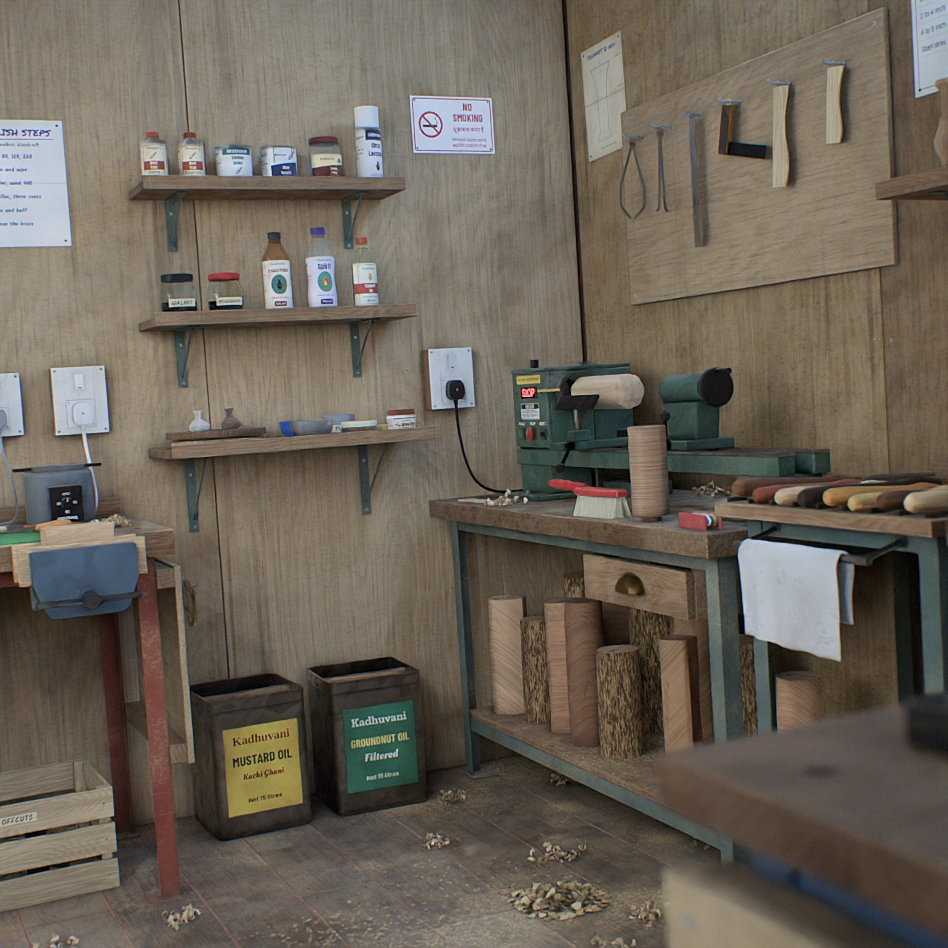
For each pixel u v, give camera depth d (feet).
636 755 10.293
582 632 10.588
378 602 12.109
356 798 11.202
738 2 10.323
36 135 10.812
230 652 11.571
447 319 12.312
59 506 10.139
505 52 12.480
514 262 12.573
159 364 11.263
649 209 11.564
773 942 2.383
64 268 10.933
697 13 10.807
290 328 11.713
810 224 9.699
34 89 10.804
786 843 2.419
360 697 11.189
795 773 2.593
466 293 12.382
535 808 11.081
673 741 9.956
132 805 11.043
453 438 12.366
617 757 10.286
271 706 10.877
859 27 9.087
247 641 11.629
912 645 9.184
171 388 11.309
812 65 9.542
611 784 9.861
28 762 10.917
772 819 2.451
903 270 8.974
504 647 11.848
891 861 2.170
